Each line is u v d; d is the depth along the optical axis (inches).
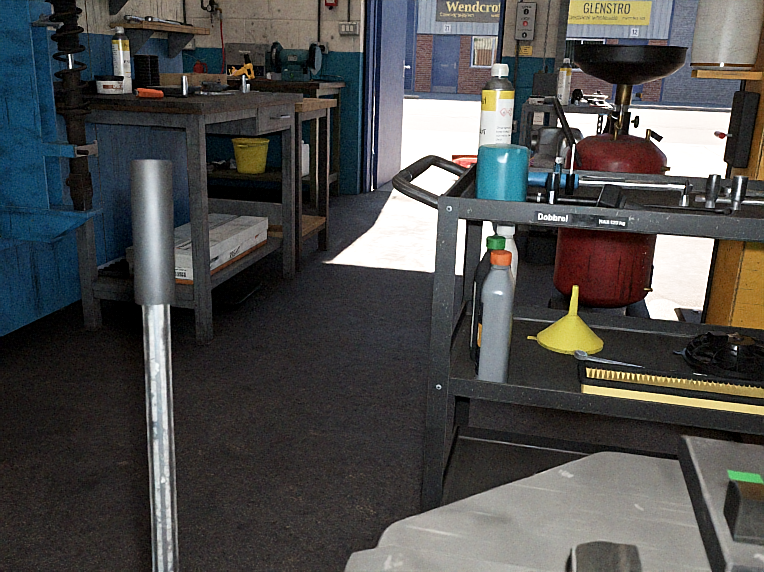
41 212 95.61
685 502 23.79
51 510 69.45
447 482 66.49
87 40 112.45
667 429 89.02
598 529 22.25
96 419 87.00
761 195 59.12
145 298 22.58
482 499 23.60
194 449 81.05
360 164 239.45
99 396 92.87
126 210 127.29
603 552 16.98
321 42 225.93
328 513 70.35
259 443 82.75
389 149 262.01
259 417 88.76
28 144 93.55
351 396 95.11
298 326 119.52
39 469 76.20
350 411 91.02
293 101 132.80
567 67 160.17
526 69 216.13
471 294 70.41
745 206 57.19
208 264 108.27
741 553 19.26
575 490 24.27
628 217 47.04
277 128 130.15
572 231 112.37
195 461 78.65
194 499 71.89
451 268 50.42
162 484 23.41
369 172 244.09
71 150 92.06
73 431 84.08
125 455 79.39
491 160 50.06
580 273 112.46
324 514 70.17
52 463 77.39
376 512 70.75
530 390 51.88
